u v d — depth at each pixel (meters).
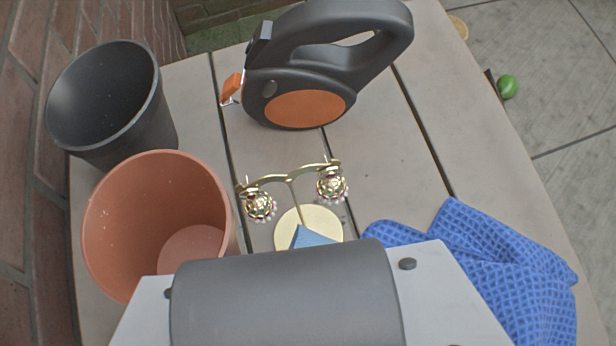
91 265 0.289
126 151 0.367
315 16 0.336
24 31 0.430
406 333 0.112
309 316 0.101
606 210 1.120
